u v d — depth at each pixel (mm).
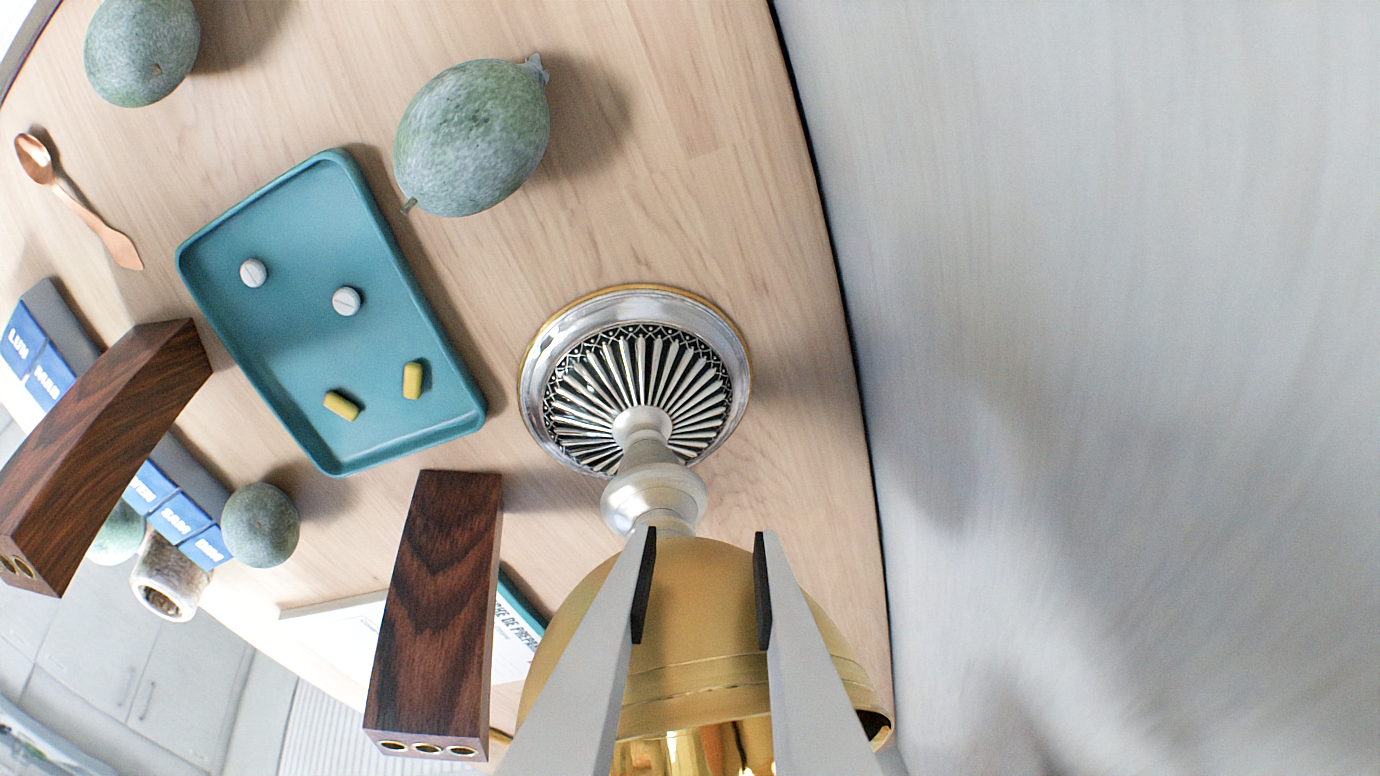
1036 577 154
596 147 203
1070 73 70
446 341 231
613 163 208
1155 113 56
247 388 229
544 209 214
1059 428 119
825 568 405
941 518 242
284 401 234
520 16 167
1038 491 139
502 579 334
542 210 214
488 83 146
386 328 227
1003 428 151
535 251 224
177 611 265
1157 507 86
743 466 321
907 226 167
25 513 89
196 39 119
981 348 148
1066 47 67
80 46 108
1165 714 88
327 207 189
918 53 113
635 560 117
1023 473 146
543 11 168
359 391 242
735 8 179
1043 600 152
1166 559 85
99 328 185
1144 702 98
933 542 268
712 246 237
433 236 210
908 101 130
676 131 205
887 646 527
